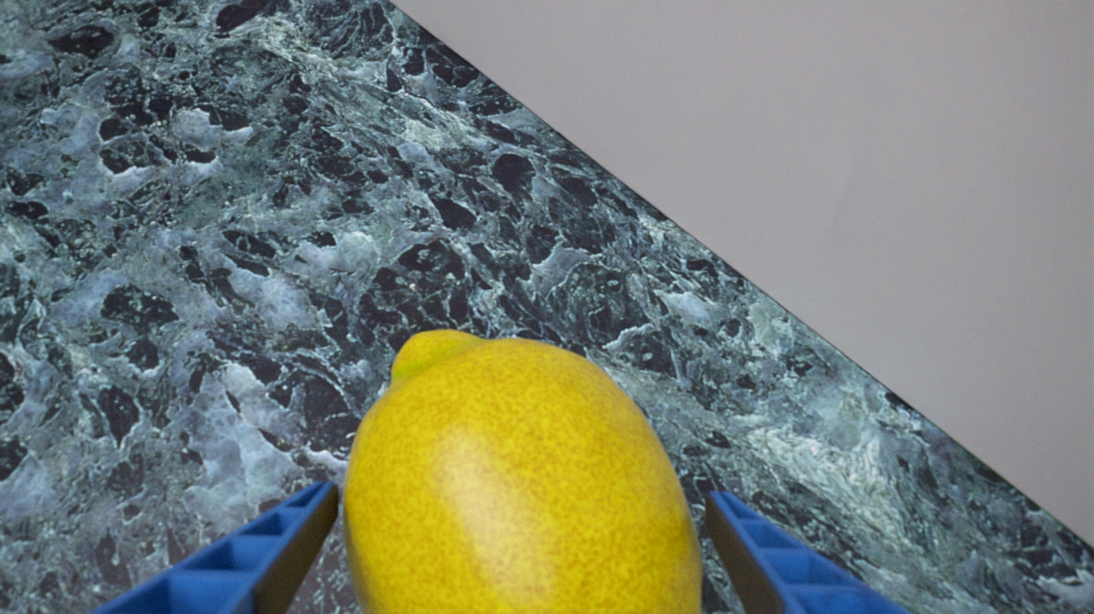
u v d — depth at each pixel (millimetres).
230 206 393
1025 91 219
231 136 424
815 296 337
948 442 320
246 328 350
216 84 450
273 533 142
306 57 465
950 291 279
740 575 134
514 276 369
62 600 280
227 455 313
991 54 221
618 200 398
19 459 311
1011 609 281
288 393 330
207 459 312
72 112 434
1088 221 226
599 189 403
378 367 338
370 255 375
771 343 348
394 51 470
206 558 124
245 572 117
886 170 271
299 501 150
